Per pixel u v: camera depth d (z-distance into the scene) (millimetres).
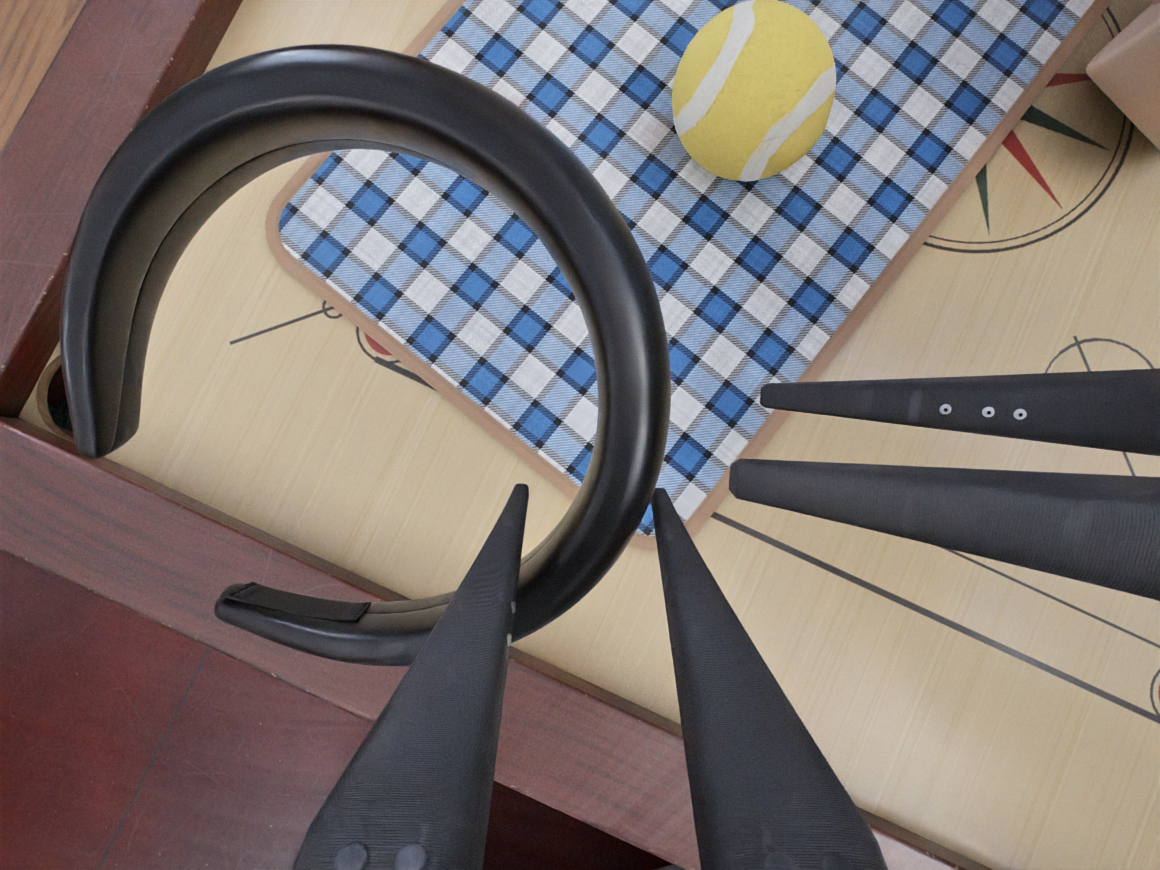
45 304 275
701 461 290
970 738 286
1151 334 302
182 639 865
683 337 294
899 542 292
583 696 265
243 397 290
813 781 100
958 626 290
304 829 851
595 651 285
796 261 298
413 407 291
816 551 291
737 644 125
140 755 853
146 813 847
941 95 306
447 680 115
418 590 285
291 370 291
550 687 265
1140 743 288
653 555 289
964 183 303
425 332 291
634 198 298
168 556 265
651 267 296
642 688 284
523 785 262
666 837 262
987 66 307
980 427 151
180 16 282
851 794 283
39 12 336
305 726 861
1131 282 304
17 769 848
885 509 91
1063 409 144
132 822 846
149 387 289
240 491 287
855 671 287
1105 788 286
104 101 279
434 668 117
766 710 112
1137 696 290
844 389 159
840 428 295
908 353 299
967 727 287
